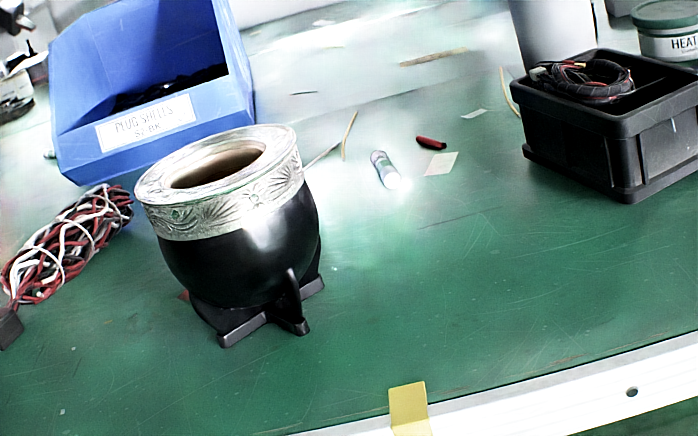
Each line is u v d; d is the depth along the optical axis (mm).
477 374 375
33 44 3540
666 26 650
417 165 618
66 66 861
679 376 349
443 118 694
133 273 586
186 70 1067
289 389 406
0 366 510
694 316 361
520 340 389
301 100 866
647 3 709
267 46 1168
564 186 520
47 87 1478
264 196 405
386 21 1104
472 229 504
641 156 454
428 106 733
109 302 553
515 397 353
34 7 3604
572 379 350
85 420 426
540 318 400
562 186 521
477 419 356
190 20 1041
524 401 352
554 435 362
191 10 1036
